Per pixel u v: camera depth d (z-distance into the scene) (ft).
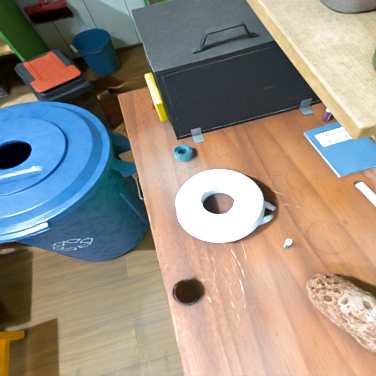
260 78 2.033
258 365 1.576
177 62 1.797
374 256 1.782
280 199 2.040
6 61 7.467
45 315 4.596
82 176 2.955
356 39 0.975
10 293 4.842
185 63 1.784
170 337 4.224
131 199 3.998
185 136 2.413
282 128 2.363
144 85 7.097
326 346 1.585
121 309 4.494
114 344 4.272
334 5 1.038
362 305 1.327
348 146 2.166
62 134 3.206
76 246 3.847
